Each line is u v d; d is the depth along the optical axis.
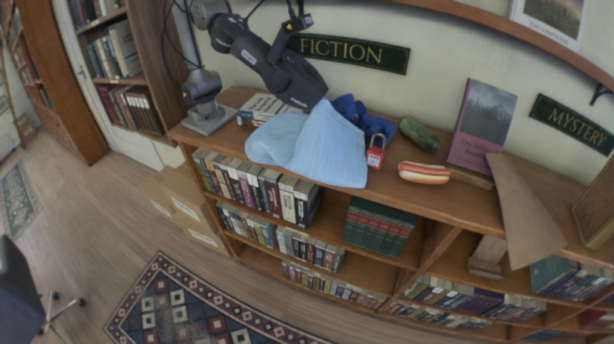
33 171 1.942
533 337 0.747
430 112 0.681
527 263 0.365
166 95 0.813
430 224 0.692
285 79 0.445
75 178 1.846
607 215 0.276
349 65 0.691
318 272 0.949
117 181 1.821
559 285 0.452
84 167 1.973
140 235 1.437
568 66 0.363
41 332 0.723
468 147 0.505
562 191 0.482
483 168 0.505
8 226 1.264
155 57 0.698
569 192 0.478
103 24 0.823
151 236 1.440
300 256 0.972
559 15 0.274
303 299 1.199
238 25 0.401
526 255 0.372
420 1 0.412
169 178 1.139
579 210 0.391
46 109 1.709
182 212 1.214
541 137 0.534
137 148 1.810
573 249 0.344
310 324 1.098
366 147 0.604
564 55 0.306
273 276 1.266
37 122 2.926
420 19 0.510
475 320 0.818
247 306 1.155
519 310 0.619
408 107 0.703
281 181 0.672
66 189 1.726
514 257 0.380
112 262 1.257
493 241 0.608
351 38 0.620
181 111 0.918
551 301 0.496
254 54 0.421
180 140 0.666
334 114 0.528
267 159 0.568
